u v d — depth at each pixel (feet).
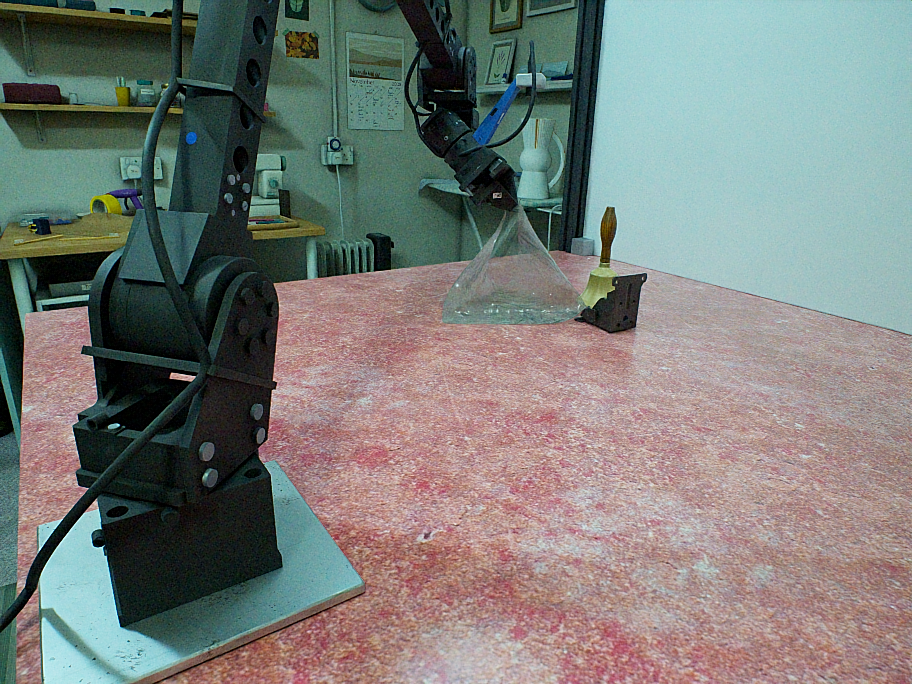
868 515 1.435
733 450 1.726
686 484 1.548
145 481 1.002
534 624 1.088
